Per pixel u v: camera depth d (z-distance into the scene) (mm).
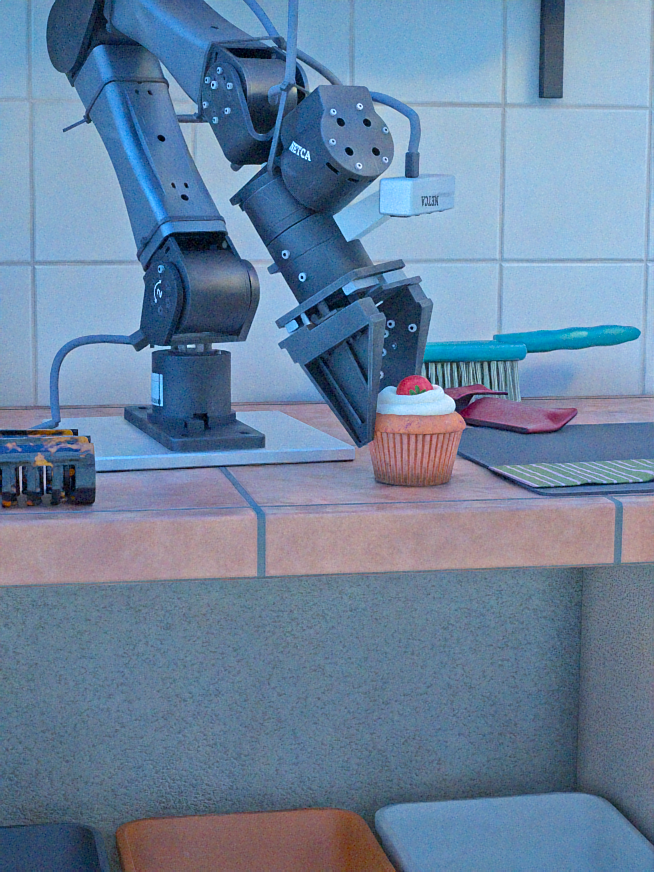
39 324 1740
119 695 1817
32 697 1800
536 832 1817
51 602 1790
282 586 1833
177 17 1442
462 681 1885
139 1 1473
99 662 1808
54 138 1718
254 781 1858
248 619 1831
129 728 1824
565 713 1913
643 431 1601
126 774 1830
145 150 1505
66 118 1717
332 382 1343
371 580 1850
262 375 1789
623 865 1736
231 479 1368
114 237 1742
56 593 1790
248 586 1826
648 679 1712
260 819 1760
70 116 1717
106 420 1578
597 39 1805
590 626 1867
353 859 1751
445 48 1777
